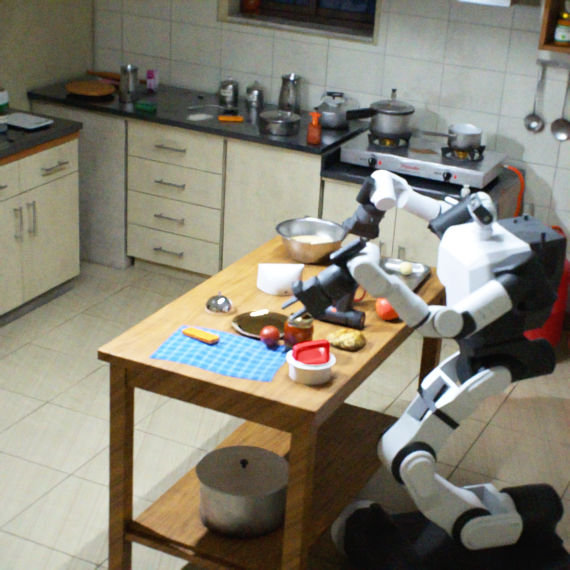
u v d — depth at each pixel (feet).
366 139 18.600
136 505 13.960
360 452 13.806
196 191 19.375
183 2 20.391
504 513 12.239
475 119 18.779
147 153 19.554
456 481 14.855
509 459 15.425
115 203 20.125
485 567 12.303
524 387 17.338
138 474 14.578
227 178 19.032
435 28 18.586
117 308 19.066
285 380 11.050
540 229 11.268
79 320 18.566
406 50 18.909
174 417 15.919
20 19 19.512
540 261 10.925
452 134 17.727
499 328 11.200
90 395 16.353
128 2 20.871
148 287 19.920
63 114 19.989
